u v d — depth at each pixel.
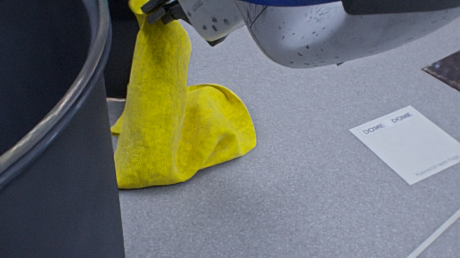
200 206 0.528
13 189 0.201
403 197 0.536
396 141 0.597
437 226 0.508
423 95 0.663
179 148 0.578
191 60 0.722
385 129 0.613
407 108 0.642
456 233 0.502
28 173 0.206
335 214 0.520
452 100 0.655
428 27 0.179
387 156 0.579
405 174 0.559
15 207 0.206
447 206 0.527
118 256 0.333
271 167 0.568
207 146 0.556
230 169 0.566
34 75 0.391
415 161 0.573
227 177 0.557
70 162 0.233
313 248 0.490
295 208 0.526
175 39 0.539
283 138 0.603
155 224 0.511
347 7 0.156
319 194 0.539
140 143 0.529
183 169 0.555
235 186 0.548
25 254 0.222
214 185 0.549
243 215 0.519
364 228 0.507
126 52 0.610
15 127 0.433
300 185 0.549
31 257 0.226
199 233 0.503
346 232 0.503
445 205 0.528
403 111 0.637
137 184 0.536
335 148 0.590
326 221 0.513
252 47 0.746
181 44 0.550
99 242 0.286
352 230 0.505
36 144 0.197
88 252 0.273
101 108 0.268
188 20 0.476
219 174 0.561
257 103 0.651
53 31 0.350
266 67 0.709
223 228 0.507
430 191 0.542
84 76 0.221
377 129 0.612
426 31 0.183
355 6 0.154
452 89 0.672
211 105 0.607
